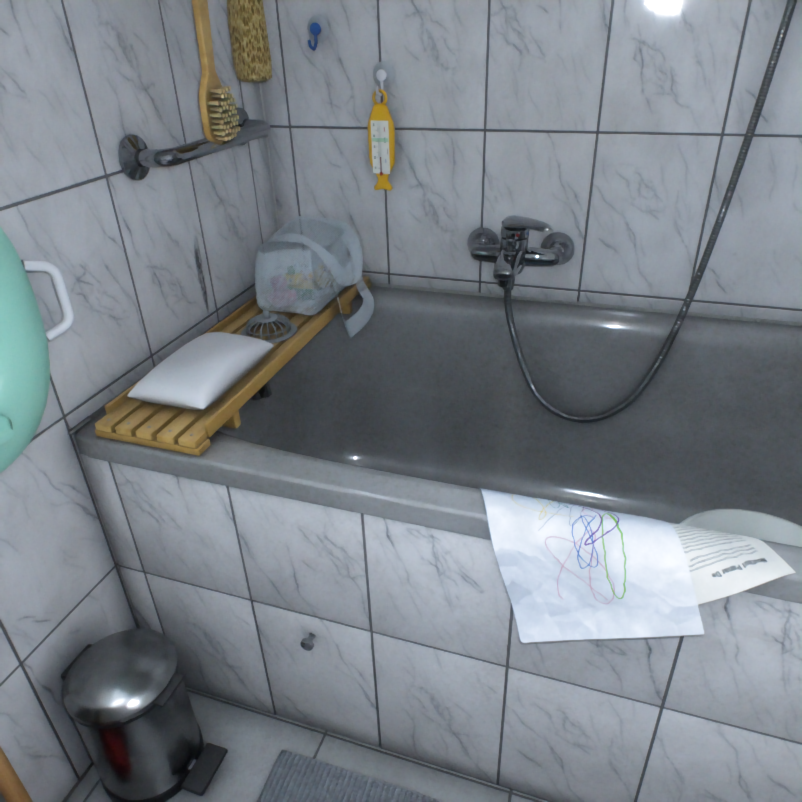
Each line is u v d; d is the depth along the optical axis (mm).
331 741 1150
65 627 1025
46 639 992
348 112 1299
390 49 1216
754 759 852
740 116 1091
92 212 960
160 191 1092
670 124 1130
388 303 1408
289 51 1277
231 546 988
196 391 957
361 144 1322
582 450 1400
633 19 1072
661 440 1336
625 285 1291
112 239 1005
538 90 1170
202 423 946
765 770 856
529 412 1407
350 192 1381
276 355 1128
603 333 1290
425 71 1215
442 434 1493
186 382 969
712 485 1334
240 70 1080
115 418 965
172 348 1181
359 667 1036
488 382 1410
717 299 1248
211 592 1066
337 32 1231
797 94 1051
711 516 1206
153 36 1027
